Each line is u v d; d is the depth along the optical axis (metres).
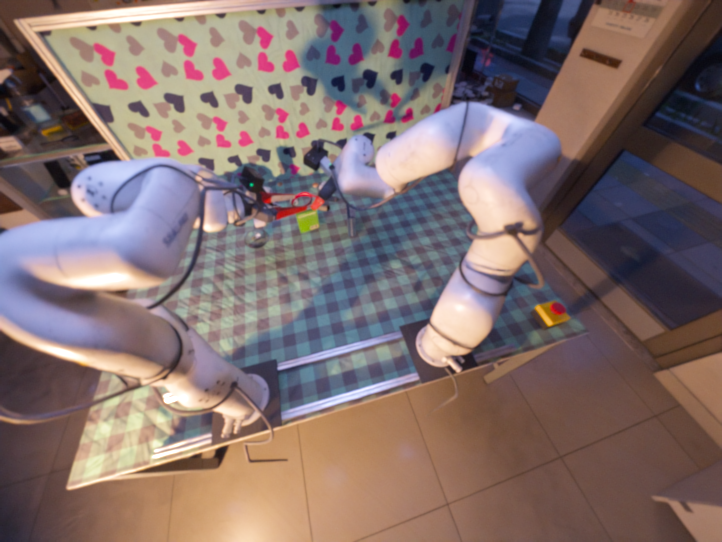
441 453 1.218
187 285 0.961
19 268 0.239
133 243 0.250
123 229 0.249
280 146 1.233
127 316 0.307
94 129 2.530
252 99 1.054
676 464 1.162
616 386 1.375
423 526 1.066
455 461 1.198
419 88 1.191
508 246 0.354
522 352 0.781
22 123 1.444
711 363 1.174
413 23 0.995
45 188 1.475
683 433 1.235
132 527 1.078
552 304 0.792
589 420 1.283
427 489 1.139
